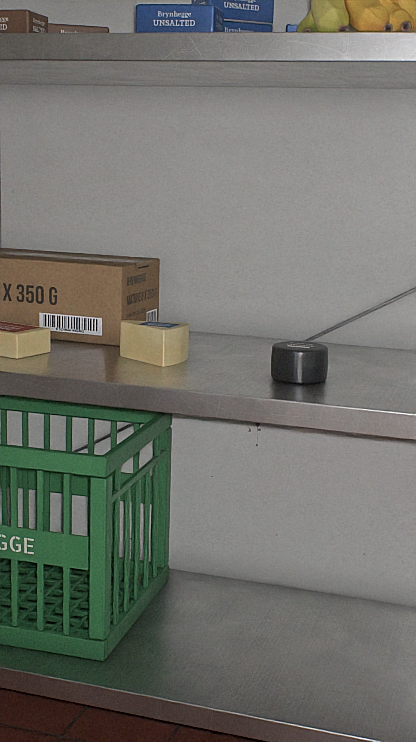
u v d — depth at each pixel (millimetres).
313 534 1686
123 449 1436
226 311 1658
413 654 1487
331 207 1575
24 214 1734
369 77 1317
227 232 1632
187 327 1431
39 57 1226
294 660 1457
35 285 1547
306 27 1235
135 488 1692
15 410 1723
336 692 1374
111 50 1197
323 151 1562
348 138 1547
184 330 1418
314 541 1688
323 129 1556
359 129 1540
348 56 1118
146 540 1592
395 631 1558
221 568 1749
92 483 1386
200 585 1701
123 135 1654
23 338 1407
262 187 1601
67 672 1403
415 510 1626
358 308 1592
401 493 1627
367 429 1191
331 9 1186
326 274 1597
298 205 1590
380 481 1634
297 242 1601
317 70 1238
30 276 1547
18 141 1712
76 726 1563
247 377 1334
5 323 1477
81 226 1707
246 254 1630
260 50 1145
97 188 1685
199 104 1607
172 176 1642
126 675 1400
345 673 1425
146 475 1571
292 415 1215
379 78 1328
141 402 1272
